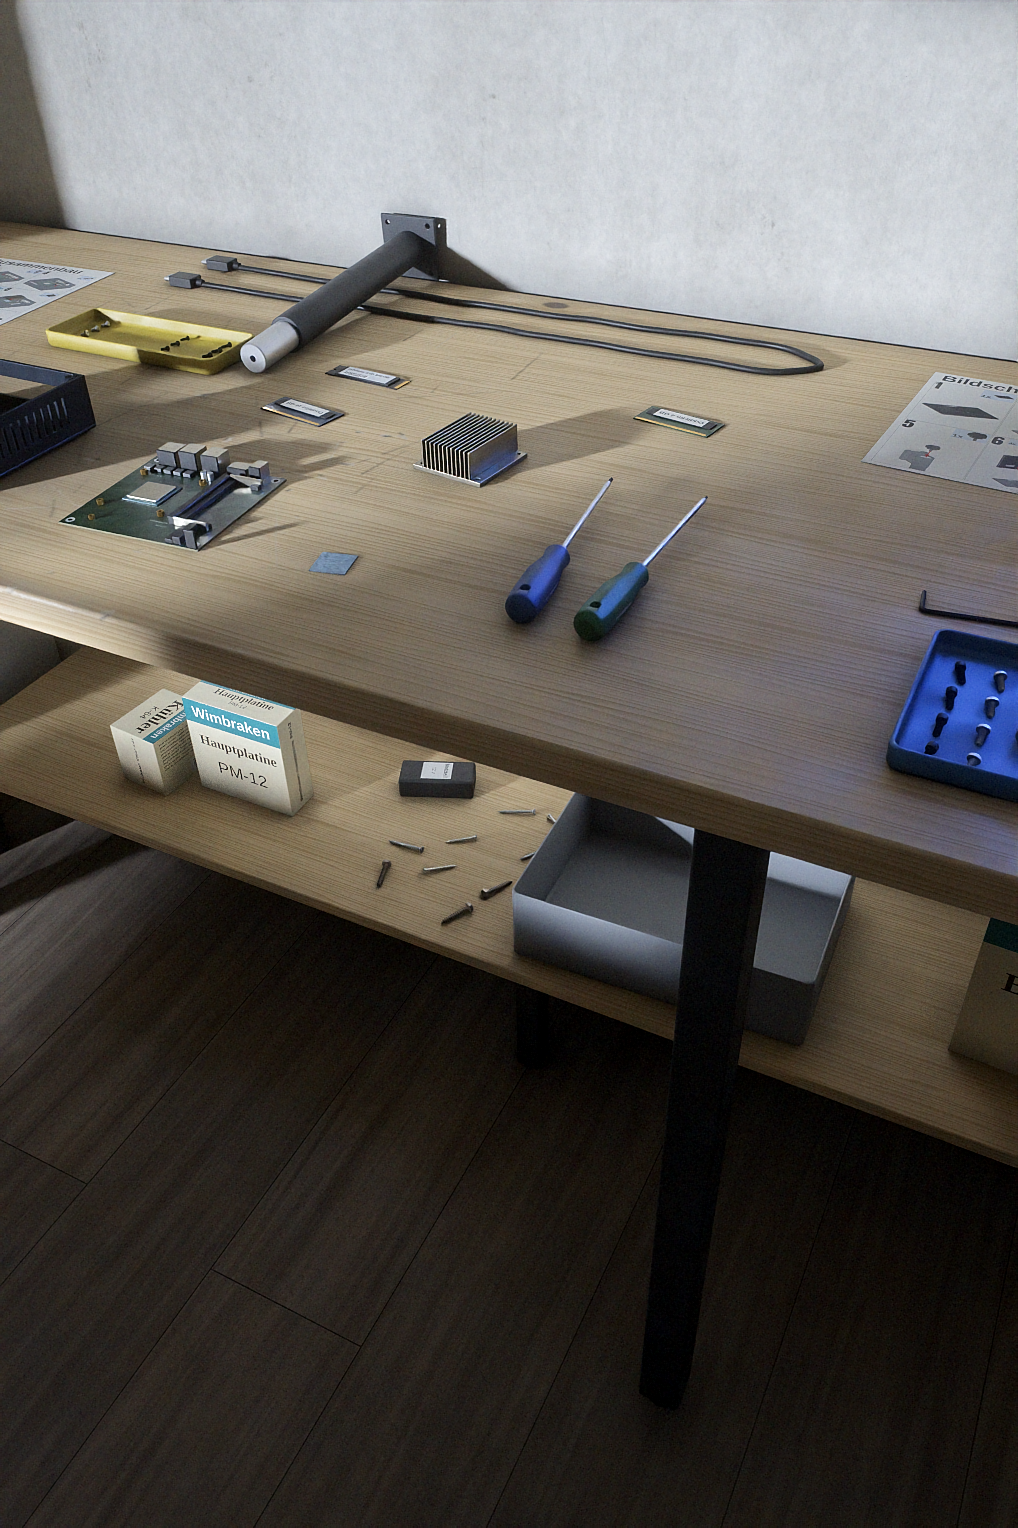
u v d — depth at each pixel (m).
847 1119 1.428
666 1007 1.338
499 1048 1.519
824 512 0.872
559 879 1.494
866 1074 1.263
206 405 1.050
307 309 1.140
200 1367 1.216
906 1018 1.319
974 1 0.965
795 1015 1.264
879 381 1.063
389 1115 1.445
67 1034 1.550
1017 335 1.089
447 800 1.622
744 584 0.795
